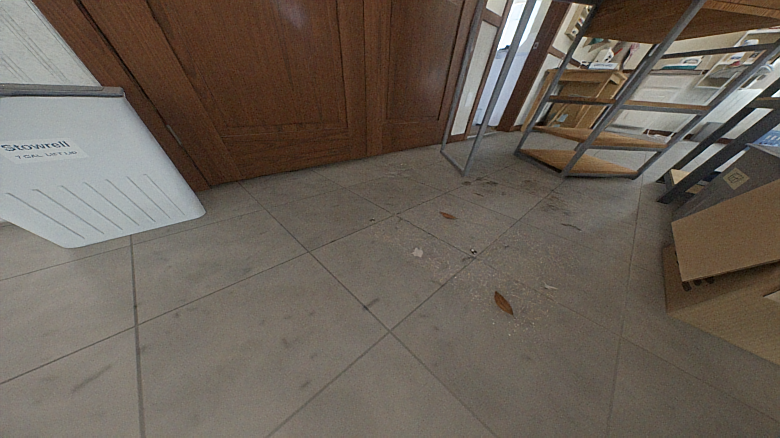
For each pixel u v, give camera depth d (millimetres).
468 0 1071
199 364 317
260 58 689
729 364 364
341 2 738
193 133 687
